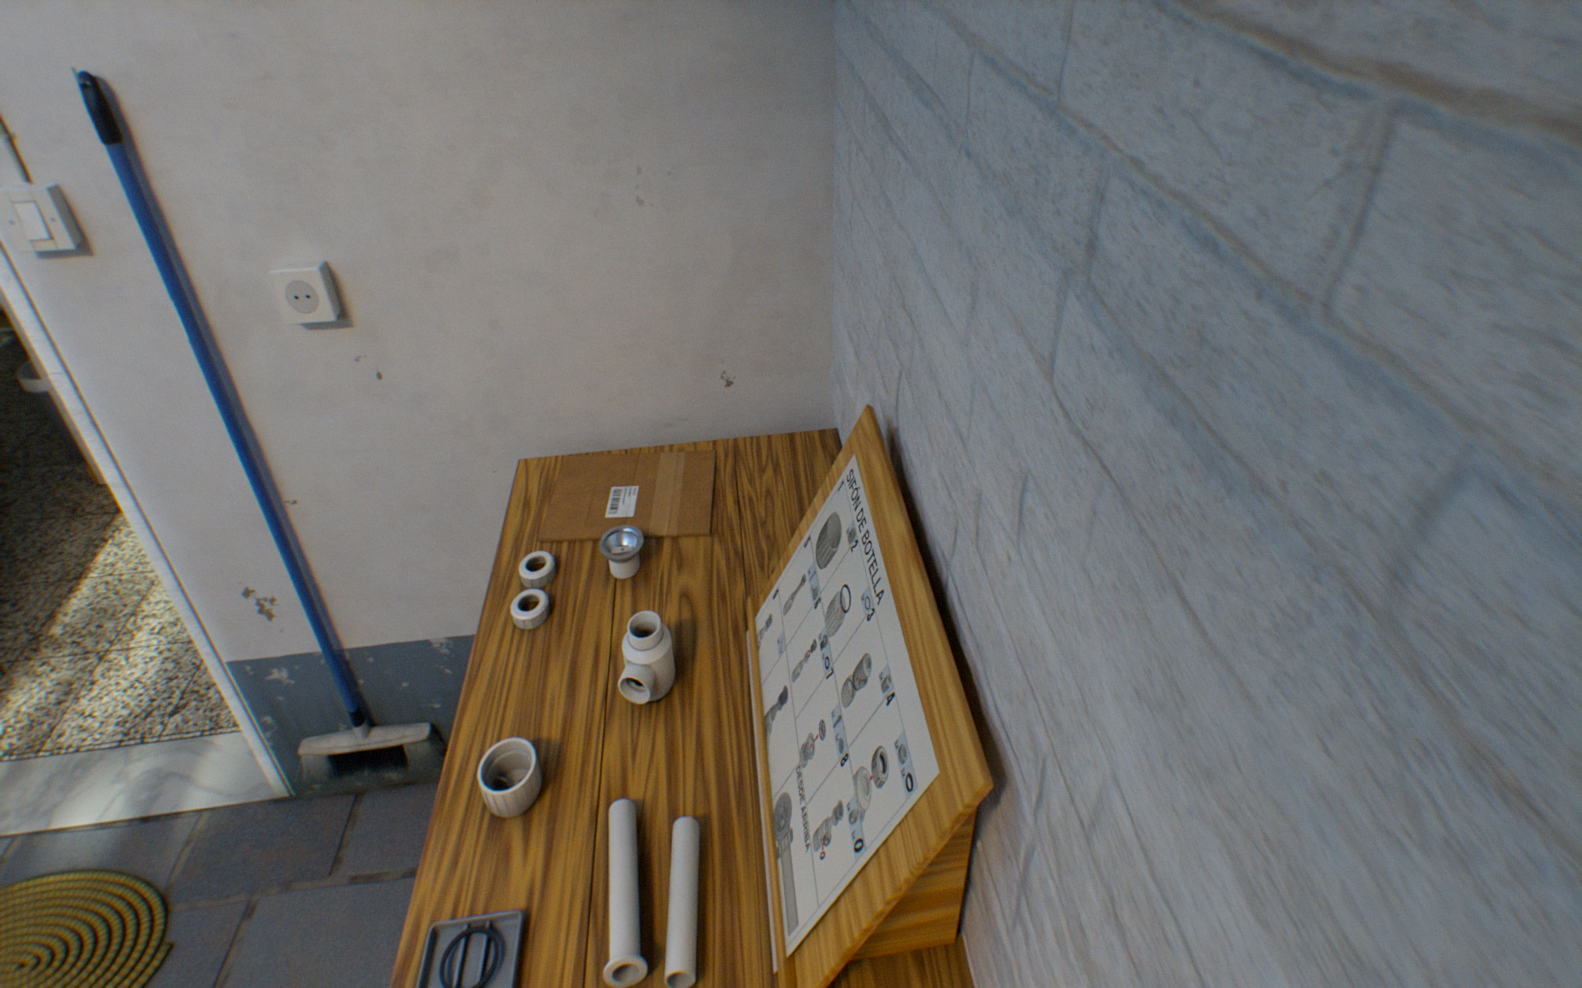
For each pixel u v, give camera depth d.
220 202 1.297
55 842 1.910
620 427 1.606
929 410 0.869
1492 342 0.233
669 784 1.010
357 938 1.744
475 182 1.338
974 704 0.774
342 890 1.821
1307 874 0.322
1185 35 0.369
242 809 1.971
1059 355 0.525
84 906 1.788
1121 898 0.491
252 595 1.682
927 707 0.758
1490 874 0.245
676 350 1.540
